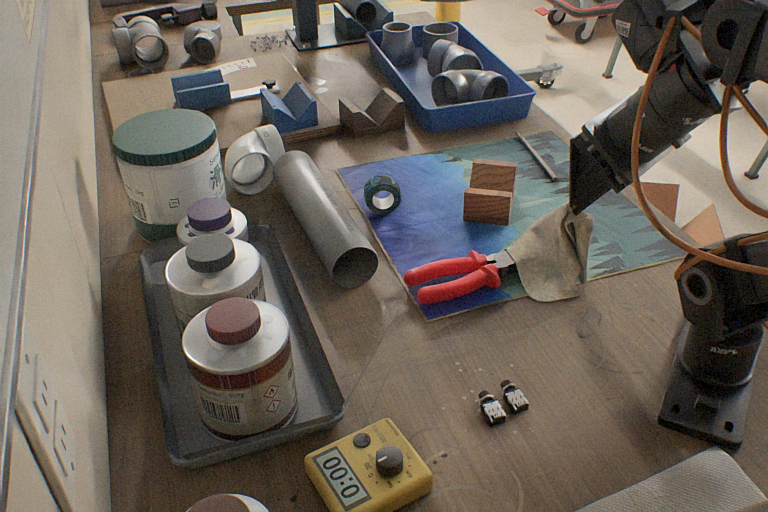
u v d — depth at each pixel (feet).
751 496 2.094
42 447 1.436
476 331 2.681
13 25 2.039
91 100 4.263
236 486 2.173
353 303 2.822
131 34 4.664
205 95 4.014
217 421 2.235
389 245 3.111
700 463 2.175
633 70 11.382
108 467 2.230
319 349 2.508
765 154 8.491
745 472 2.170
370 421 2.357
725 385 2.353
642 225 3.185
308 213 3.035
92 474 1.966
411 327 2.707
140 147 2.921
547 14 13.481
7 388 1.205
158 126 3.064
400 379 2.500
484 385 2.469
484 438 2.292
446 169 3.605
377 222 3.251
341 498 2.037
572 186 2.623
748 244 2.101
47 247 2.021
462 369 2.531
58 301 2.012
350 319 2.750
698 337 2.354
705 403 2.300
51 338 1.823
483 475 2.183
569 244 2.741
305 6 4.846
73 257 2.422
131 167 2.935
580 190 2.637
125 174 2.989
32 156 1.835
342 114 3.954
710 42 2.018
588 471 2.186
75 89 3.554
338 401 2.338
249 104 4.139
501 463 2.216
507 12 13.617
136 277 2.983
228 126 3.928
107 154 3.815
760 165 8.632
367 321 2.738
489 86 4.103
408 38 4.554
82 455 1.891
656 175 8.884
